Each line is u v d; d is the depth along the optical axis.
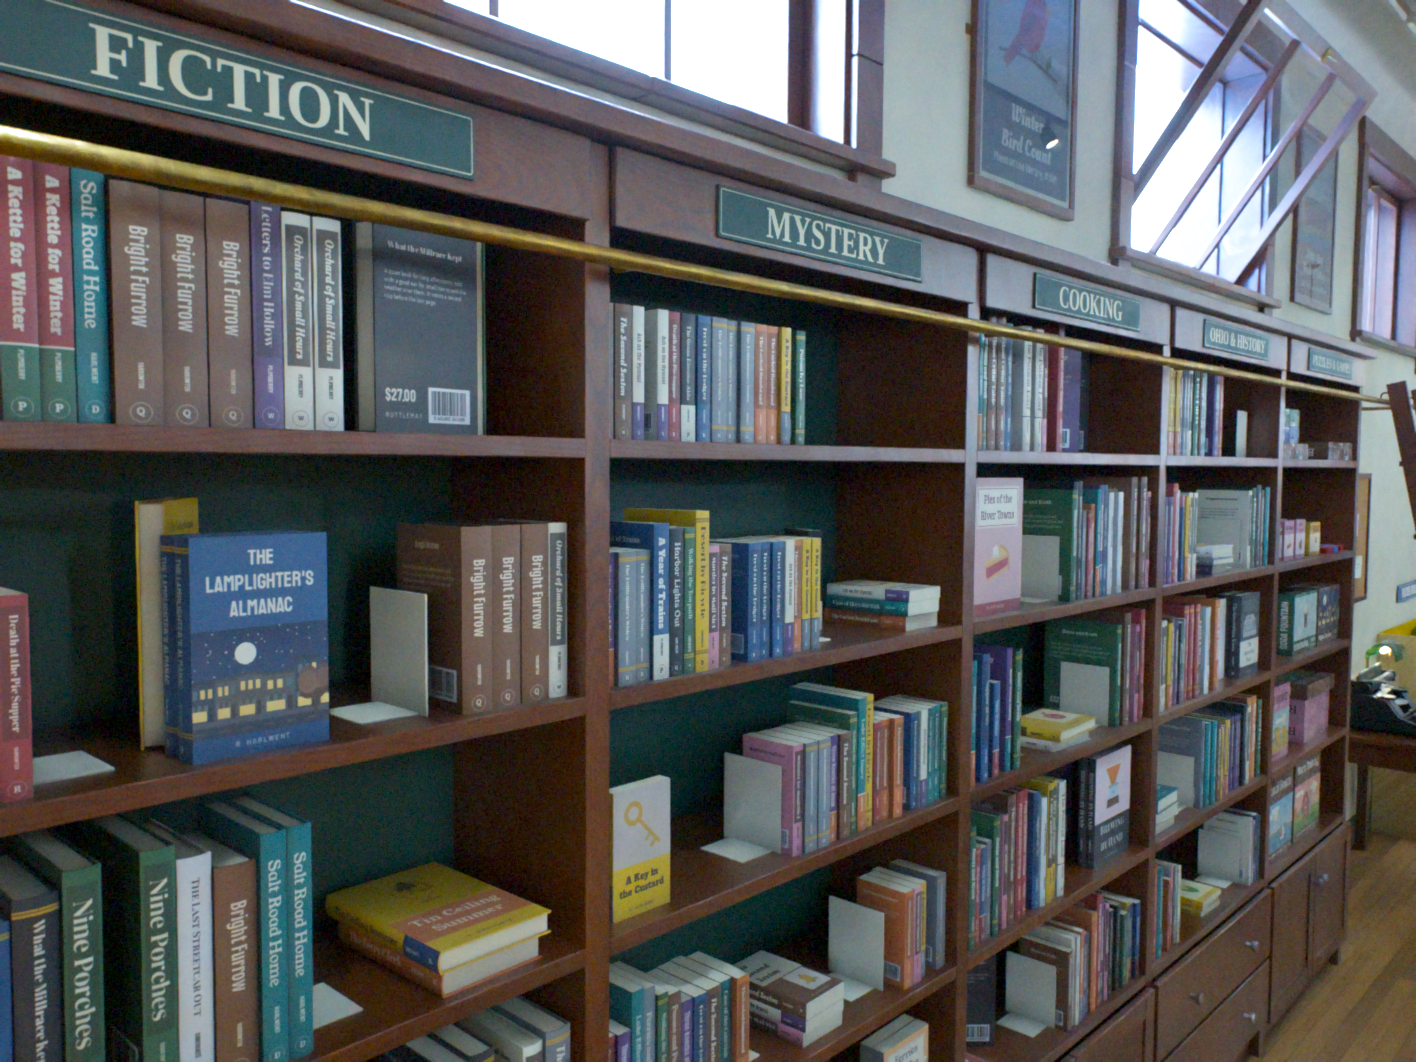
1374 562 5.427
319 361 1.132
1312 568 4.067
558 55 1.617
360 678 1.470
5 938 0.948
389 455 1.197
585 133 1.316
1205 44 3.707
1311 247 4.412
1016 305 2.097
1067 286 2.235
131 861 1.038
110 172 0.899
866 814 1.867
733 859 1.708
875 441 2.144
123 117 0.953
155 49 0.964
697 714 1.947
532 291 1.416
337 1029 1.193
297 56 1.060
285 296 1.105
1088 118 2.976
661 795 1.525
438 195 1.376
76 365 0.979
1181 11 3.441
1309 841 3.738
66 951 0.978
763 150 2.028
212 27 1.002
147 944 1.030
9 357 0.933
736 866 1.683
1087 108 2.969
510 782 1.490
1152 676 2.697
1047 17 2.755
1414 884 4.872
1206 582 2.927
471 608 1.267
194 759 1.056
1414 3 4.266
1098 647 2.625
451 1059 1.305
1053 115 2.802
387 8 1.439
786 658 1.661
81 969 0.985
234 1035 1.091
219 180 0.955
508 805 1.496
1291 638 3.613
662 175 1.414
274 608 1.106
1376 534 5.431
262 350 1.089
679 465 1.887
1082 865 2.584
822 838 1.768
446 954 1.256
